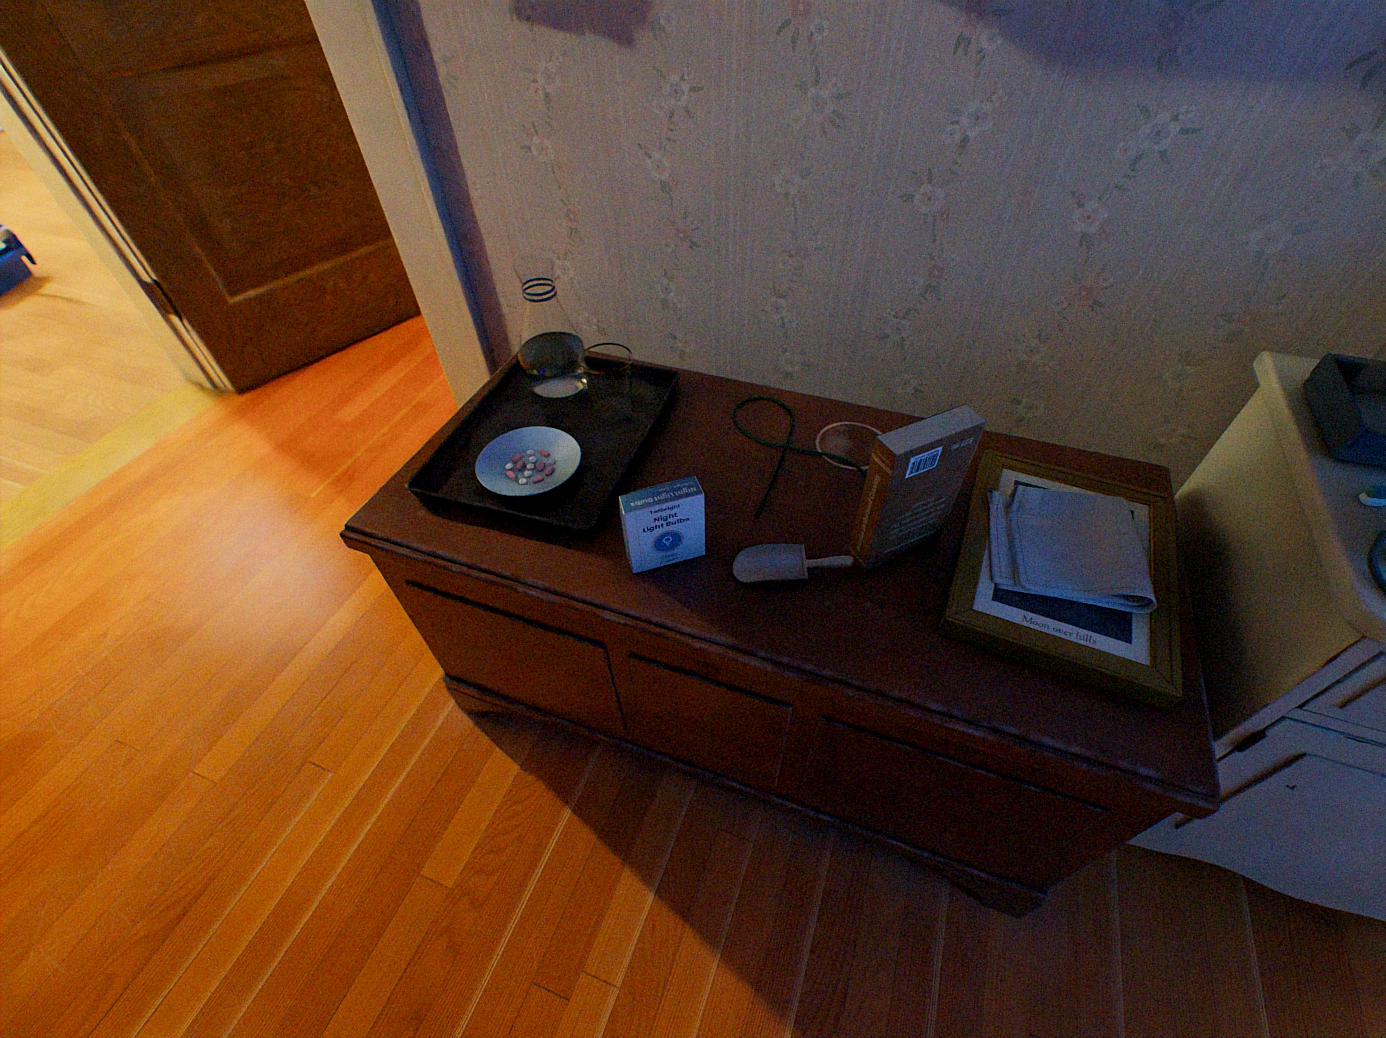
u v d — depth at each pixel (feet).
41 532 4.751
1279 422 2.203
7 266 7.255
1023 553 2.254
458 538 2.468
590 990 2.834
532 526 2.504
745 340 3.319
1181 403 2.770
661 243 3.093
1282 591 2.046
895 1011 2.766
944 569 2.328
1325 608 1.843
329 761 3.549
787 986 2.832
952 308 2.825
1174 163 2.202
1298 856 2.470
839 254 2.830
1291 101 1.995
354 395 5.832
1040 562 2.227
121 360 6.283
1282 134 2.056
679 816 3.322
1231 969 2.846
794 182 2.681
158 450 5.359
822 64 2.353
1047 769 1.931
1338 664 1.773
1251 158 2.123
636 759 3.528
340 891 3.114
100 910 3.076
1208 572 2.505
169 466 5.221
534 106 2.836
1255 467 2.381
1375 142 1.995
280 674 3.919
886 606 2.223
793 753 2.616
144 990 2.861
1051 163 2.324
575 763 3.518
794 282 2.997
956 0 2.100
